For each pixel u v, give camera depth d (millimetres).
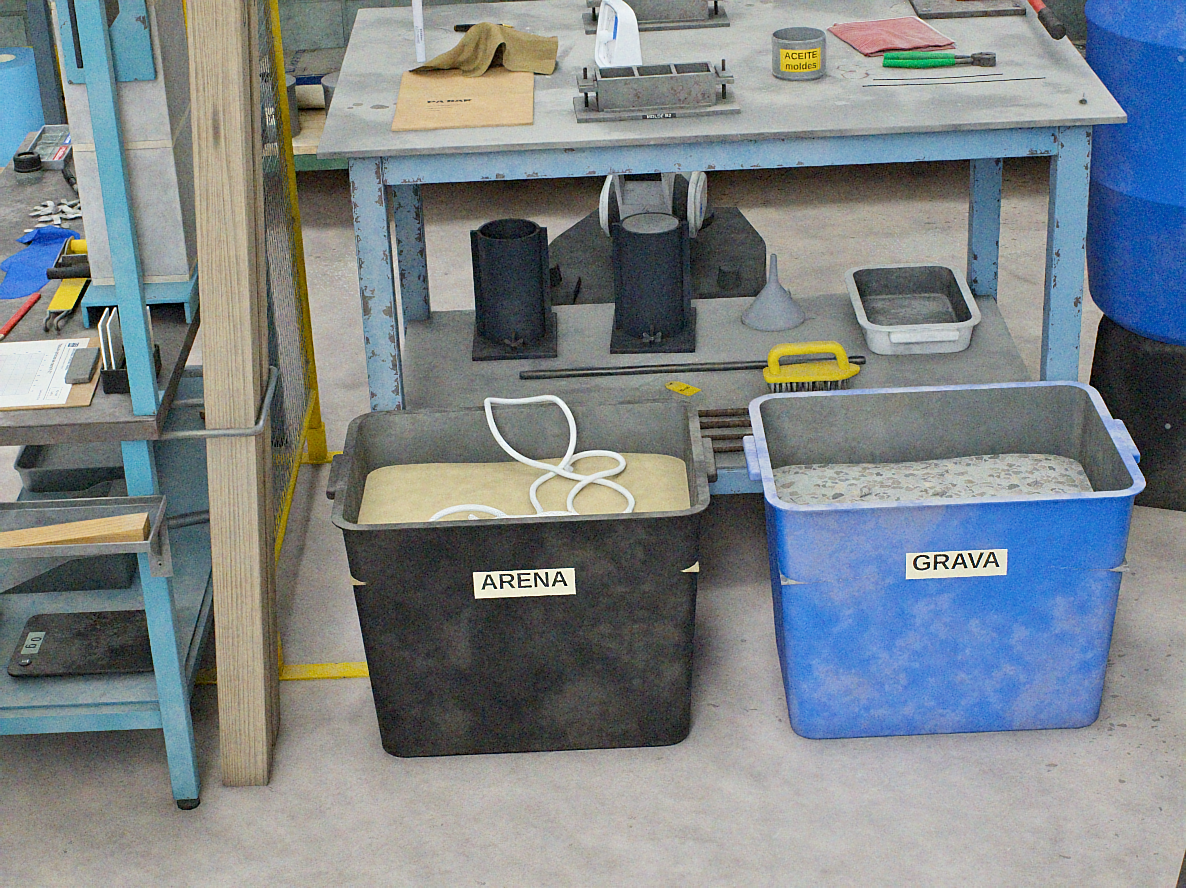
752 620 3567
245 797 3181
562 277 4358
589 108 3356
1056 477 3337
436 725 3222
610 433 3391
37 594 3390
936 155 3308
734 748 3242
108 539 2809
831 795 3127
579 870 2995
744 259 4521
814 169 5513
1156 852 2979
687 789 3154
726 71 3347
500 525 3044
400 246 4069
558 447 3399
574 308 4151
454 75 3553
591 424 3385
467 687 3191
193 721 3367
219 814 3146
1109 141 3645
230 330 2894
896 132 3250
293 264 3980
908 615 3144
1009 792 3115
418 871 3008
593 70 3562
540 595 3116
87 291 3170
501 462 3407
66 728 3101
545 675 3183
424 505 3270
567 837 3063
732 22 3783
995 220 4067
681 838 3050
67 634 3242
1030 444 3408
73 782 3233
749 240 4617
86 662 3169
